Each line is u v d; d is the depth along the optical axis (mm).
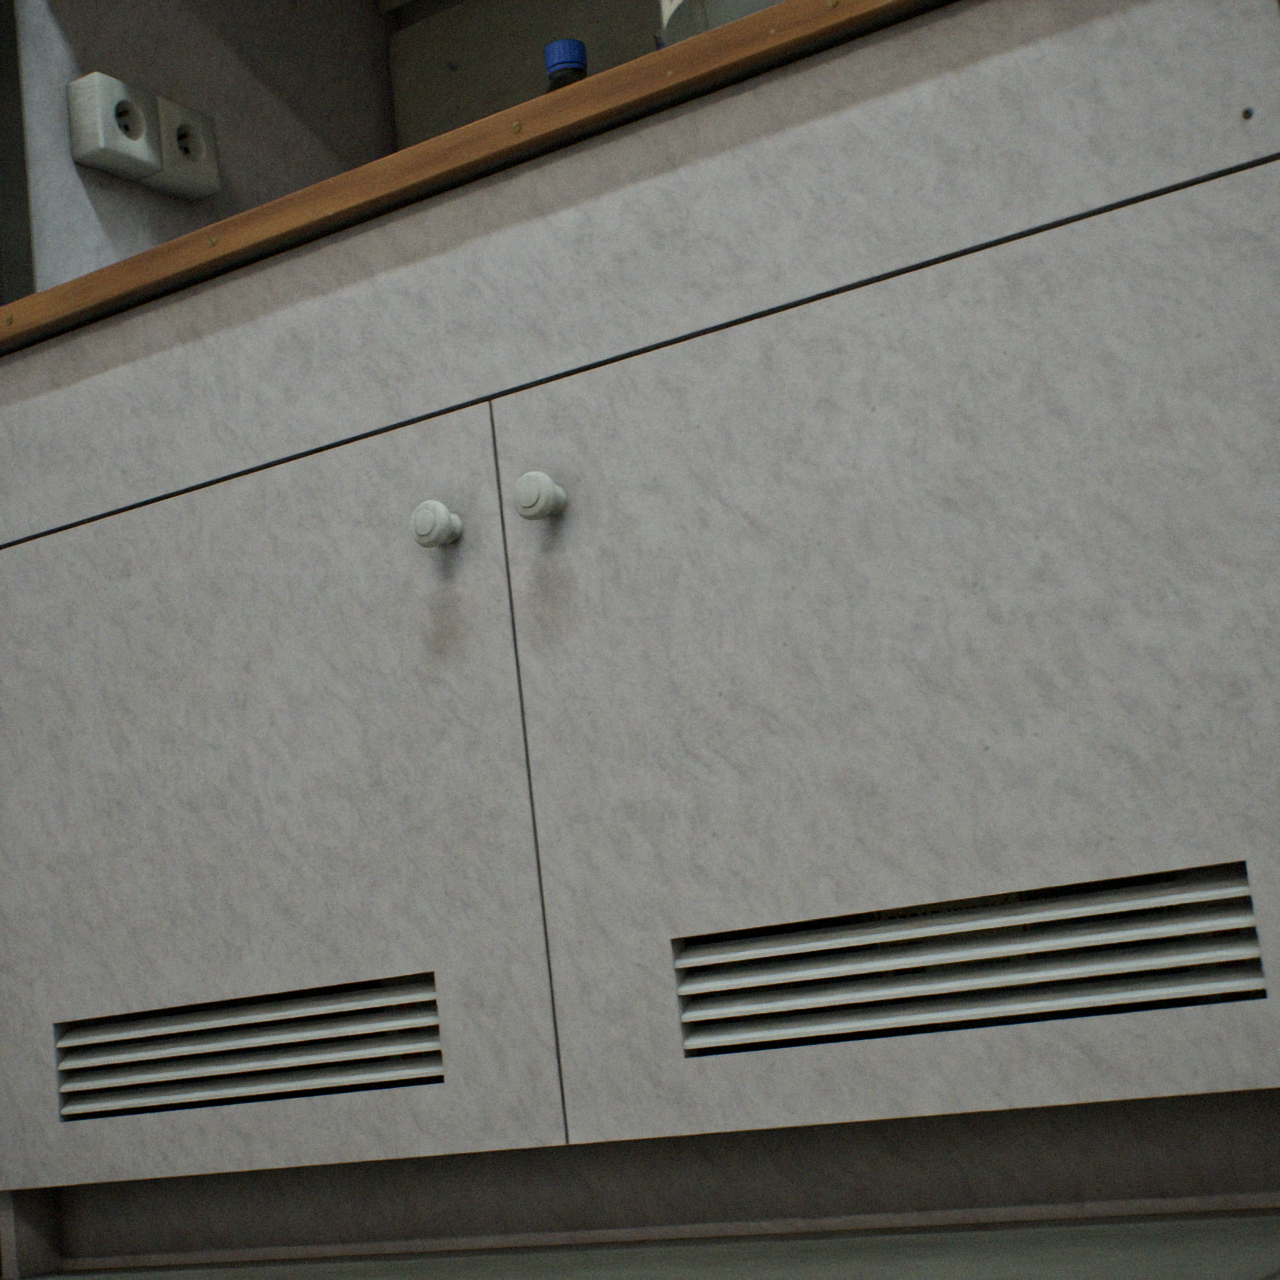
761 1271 1295
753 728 1474
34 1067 1821
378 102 2558
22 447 1890
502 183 1628
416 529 1604
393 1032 1807
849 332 1459
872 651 1430
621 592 1541
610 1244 1563
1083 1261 1175
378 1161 1705
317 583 1695
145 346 1819
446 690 1618
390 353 1674
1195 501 1320
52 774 1838
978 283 1410
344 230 1709
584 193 1586
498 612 1598
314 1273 1595
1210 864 1298
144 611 1794
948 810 1392
